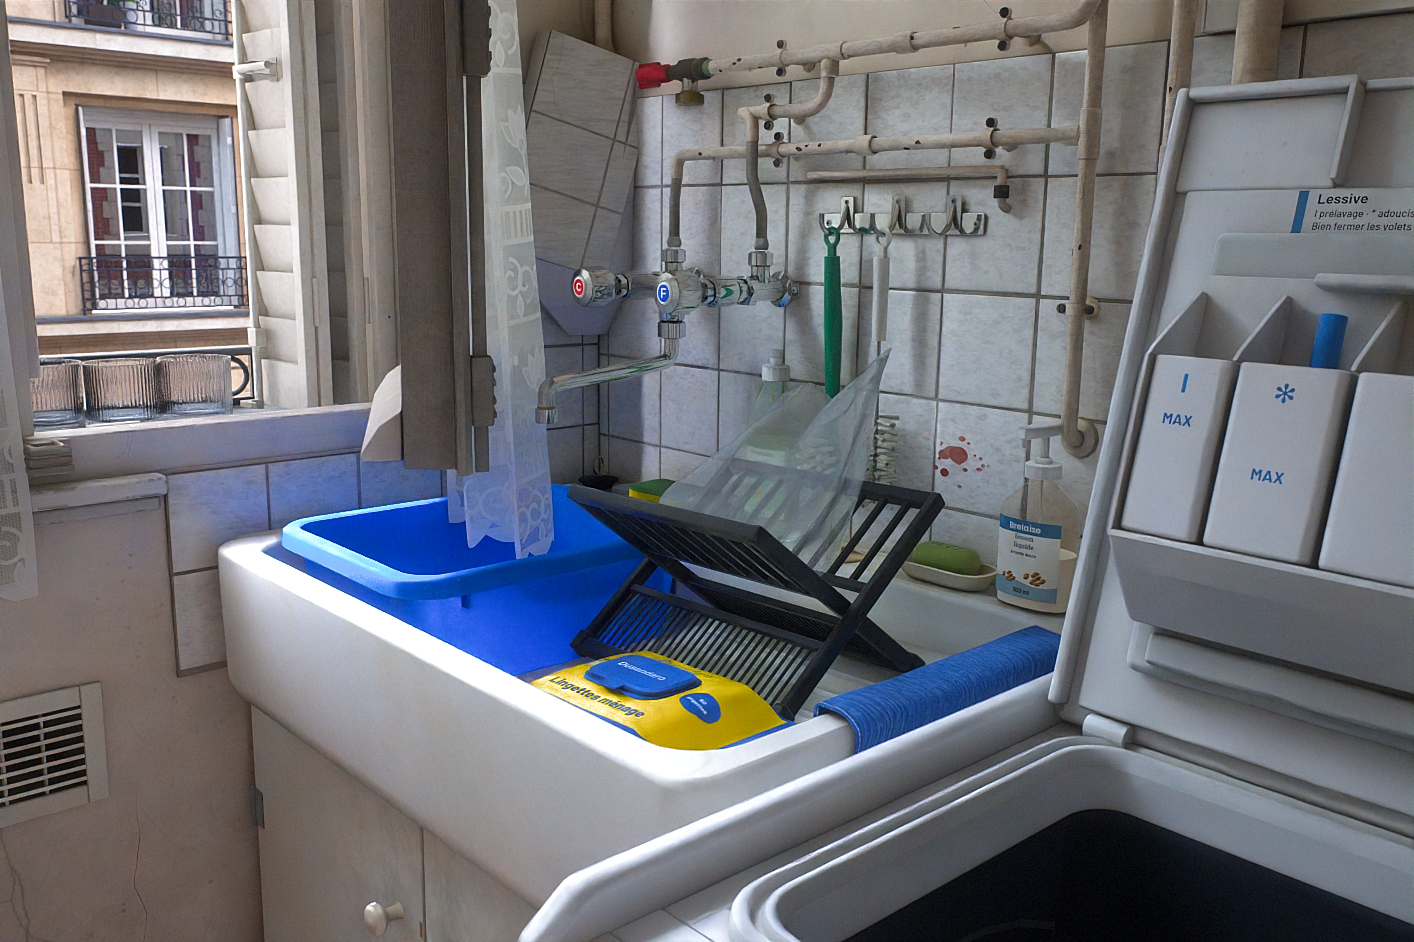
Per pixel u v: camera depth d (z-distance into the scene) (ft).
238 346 5.619
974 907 2.400
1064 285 3.741
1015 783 2.454
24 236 4.064
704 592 4.170
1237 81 3.132
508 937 3.359
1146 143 3.494
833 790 2.292
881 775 2.384
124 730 4.384
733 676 3.473
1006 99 3.814
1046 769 2.526
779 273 4.601
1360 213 2.433
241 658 4.357
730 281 4.383
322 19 5.095
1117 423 2.719
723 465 4.233
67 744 4.480
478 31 3.304
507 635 3.991
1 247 3.893
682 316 4.574
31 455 3.912
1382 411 2.121
